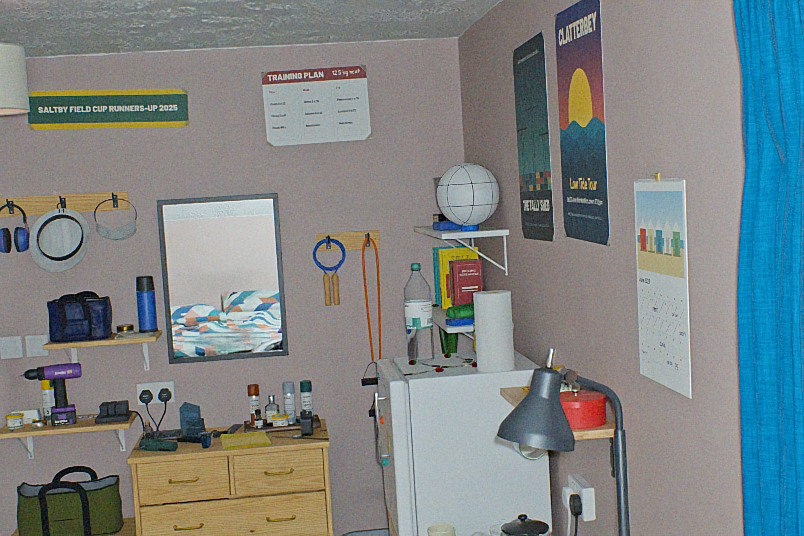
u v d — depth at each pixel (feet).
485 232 12.381
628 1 7.803
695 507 7.164
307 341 14.946
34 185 14.409
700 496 7.062
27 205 14.364
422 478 10.673
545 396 6.727
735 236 6.243
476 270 13.892
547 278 10.753
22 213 14.230
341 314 14.971
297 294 14.886
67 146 14.420
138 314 14.426
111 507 13.982
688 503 7.288
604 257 8.806
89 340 14.023
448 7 12.308
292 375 14.955
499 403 10.705
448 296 14.303
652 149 7.516
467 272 13.881
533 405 6.708
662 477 7.771
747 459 5.386
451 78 14.912
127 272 14.618
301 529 13.658
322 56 14.702
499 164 12.684
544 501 10.824
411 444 10.678
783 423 5.004
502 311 10.689
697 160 6.729
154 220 14.609
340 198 14.860
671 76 7.068
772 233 5.117
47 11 11.029
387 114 14.851
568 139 9.616
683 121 6.914
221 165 14.656
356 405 15.081
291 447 13.520
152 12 11.488
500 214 12.822
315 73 14.701
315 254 14.716
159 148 14.552
